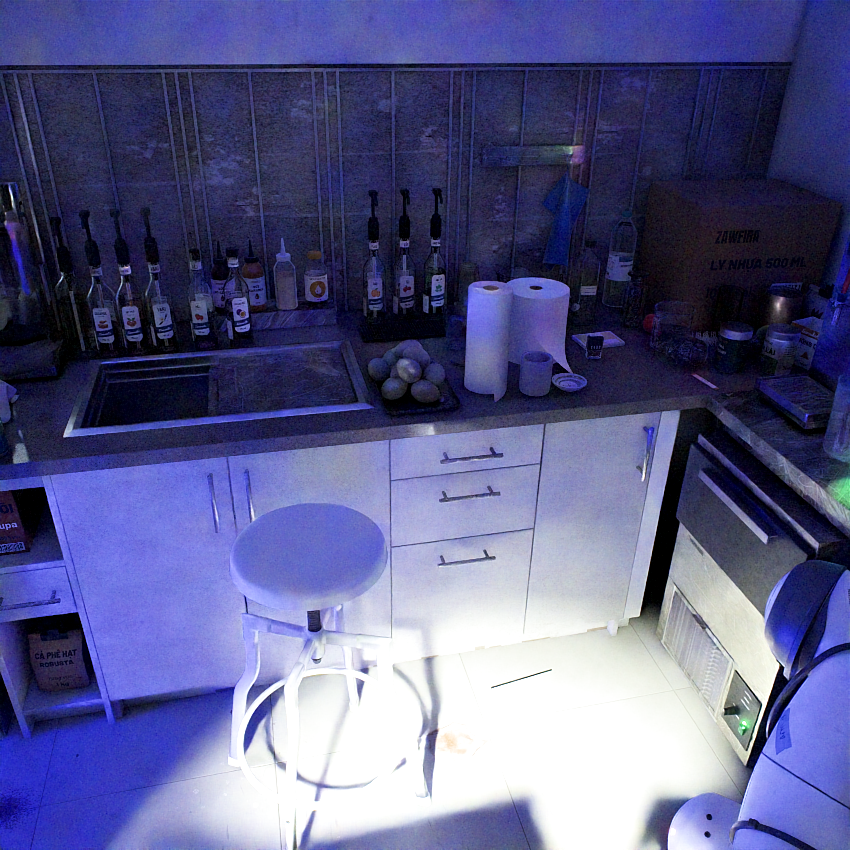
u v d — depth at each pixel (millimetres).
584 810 1997
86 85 2140
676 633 2350
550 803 2013
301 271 2528
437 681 2367
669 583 2356
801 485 1764
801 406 1949
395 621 2269
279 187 2385
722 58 2493
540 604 2370
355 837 1925
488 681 2369
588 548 2302
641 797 2031
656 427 2138
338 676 2380
